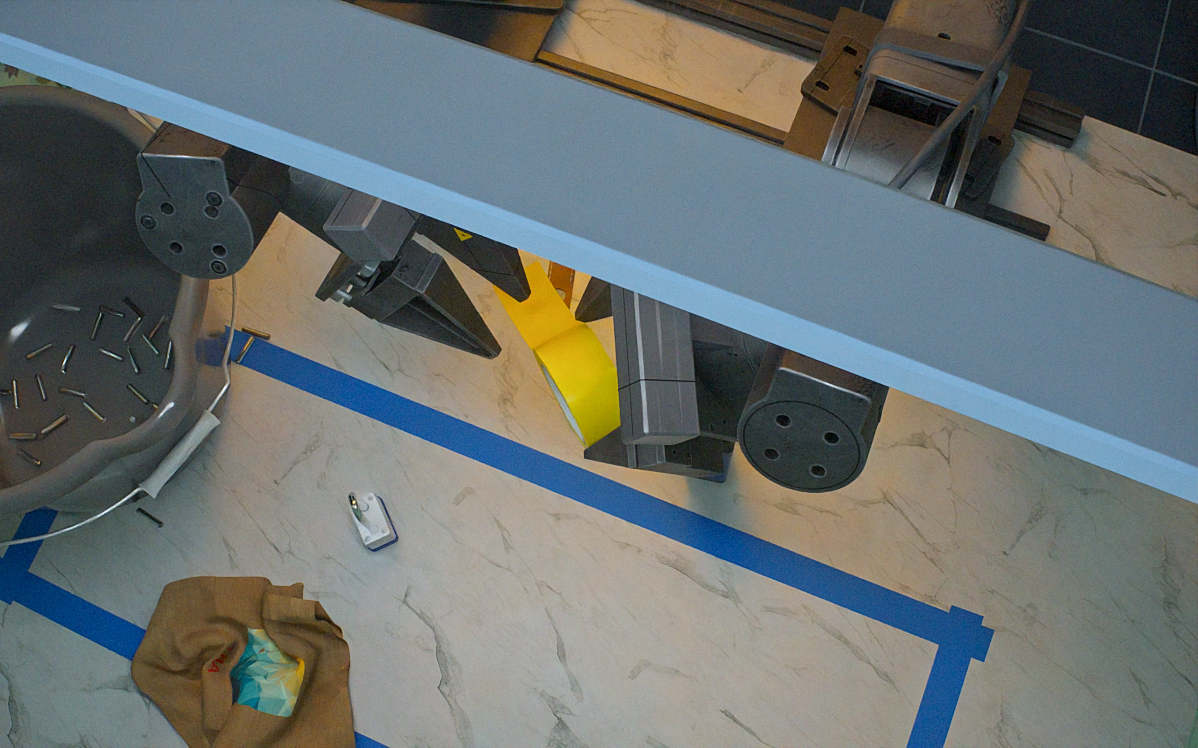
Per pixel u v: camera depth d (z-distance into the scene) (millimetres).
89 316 1124
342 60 262
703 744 987
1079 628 1000
